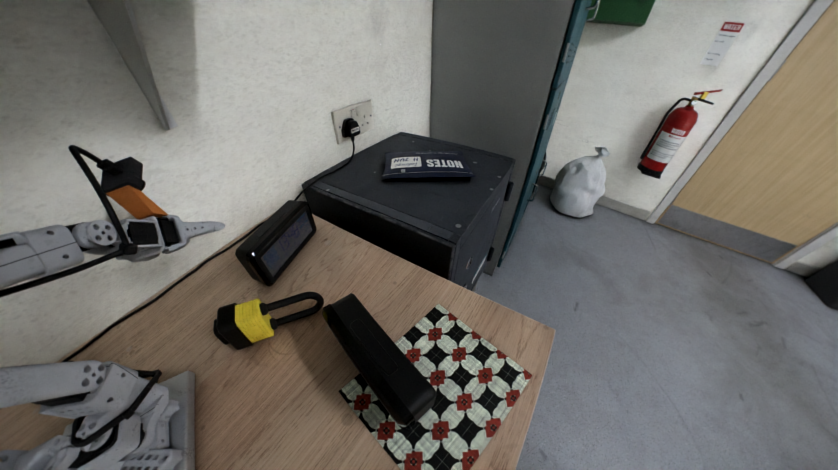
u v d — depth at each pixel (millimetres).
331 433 219
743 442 636
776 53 824
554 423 758
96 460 134
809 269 1153
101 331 284
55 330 242
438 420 230
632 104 1303
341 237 444
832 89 782
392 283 368
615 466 641
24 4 149
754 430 656
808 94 834
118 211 271
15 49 155
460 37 675
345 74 520
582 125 1553
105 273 277
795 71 823
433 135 966
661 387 807
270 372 263
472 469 196
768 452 605
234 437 209
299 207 386
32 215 200
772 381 768
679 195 1421
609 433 714
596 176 1428
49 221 214
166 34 244
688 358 881
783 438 626
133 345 273
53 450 126
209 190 374
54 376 110
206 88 310
